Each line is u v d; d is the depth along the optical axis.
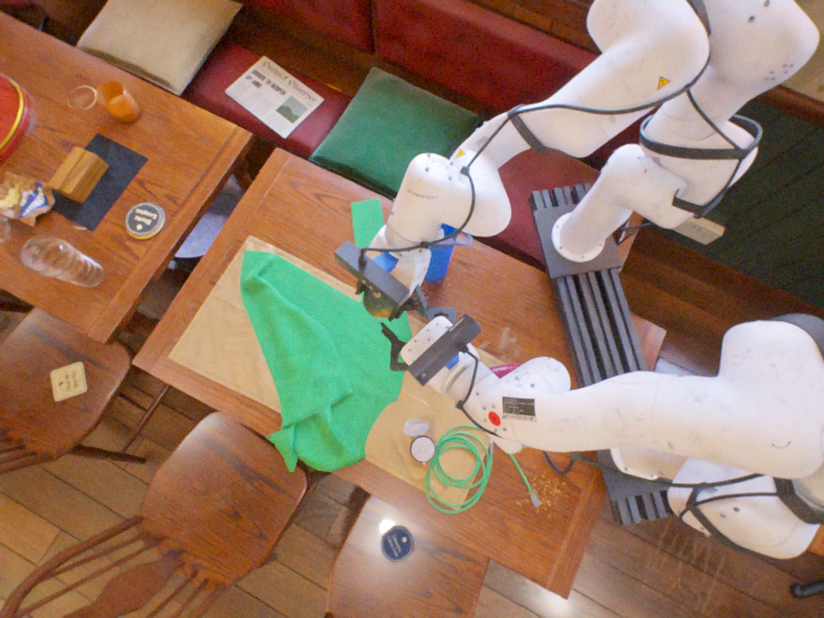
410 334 1.022
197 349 1.007
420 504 0.934
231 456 1.231
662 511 0.900
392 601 1.148
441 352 0.622
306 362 0.981
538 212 1.056
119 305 1.031
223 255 1.066
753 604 1.556
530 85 1.262
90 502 1.605
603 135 0.506
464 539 0.918
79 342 1.304
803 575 1.581
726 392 0.406
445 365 0.638
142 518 1.184
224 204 1.905
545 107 0.511
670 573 1.576
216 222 1.883
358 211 1.098
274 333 1.007
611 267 1.024
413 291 0.714
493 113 1.487
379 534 1.187
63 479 1.623
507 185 1.303
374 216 1.095
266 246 1.072
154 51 1.406
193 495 1.204
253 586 1.546
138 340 1.755
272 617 1.523
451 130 1.363
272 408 0.977
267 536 1.182
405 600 1.149
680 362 1.767
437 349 0.628
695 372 1.758
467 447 0.957
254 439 1.243
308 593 1.543
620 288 1.018
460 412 0.981
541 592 1.555
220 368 0.997
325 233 1.084
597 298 1.011
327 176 1.123
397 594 1.152
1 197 1.081
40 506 1.599
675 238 1.716
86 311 1.026
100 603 0.913
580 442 0.483
